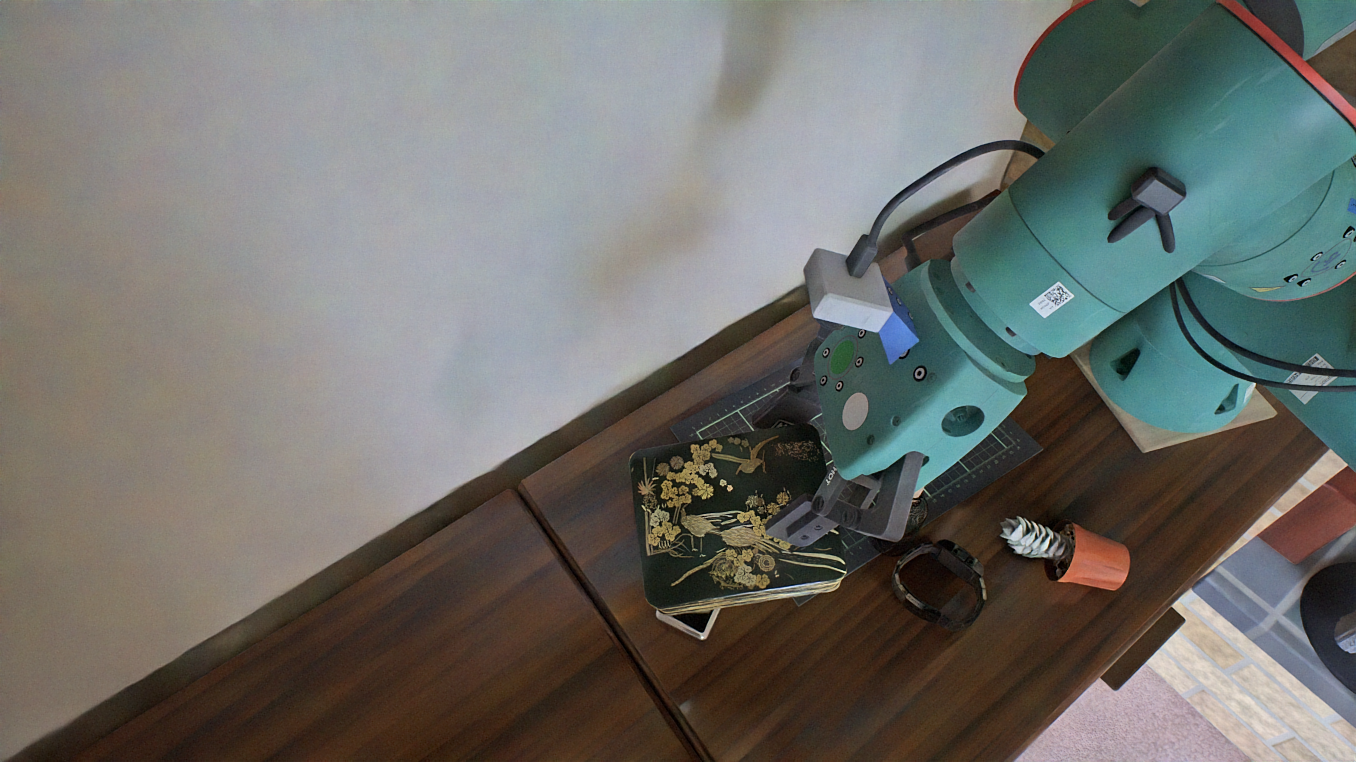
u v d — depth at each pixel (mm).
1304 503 1056
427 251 562
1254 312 632
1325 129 275
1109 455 760
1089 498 733
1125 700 1301
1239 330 646
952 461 401
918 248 939
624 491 755
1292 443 761
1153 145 300
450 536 733
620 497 751
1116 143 311
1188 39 299
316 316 541
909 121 839
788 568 468
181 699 652
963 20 778
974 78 862
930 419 378
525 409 758
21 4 341
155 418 516
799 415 506
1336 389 550
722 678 647
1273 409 775
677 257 747
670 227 711
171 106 402
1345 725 1056
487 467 782
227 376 528
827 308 361
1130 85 316
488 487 807
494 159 545
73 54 364
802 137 743
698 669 652
